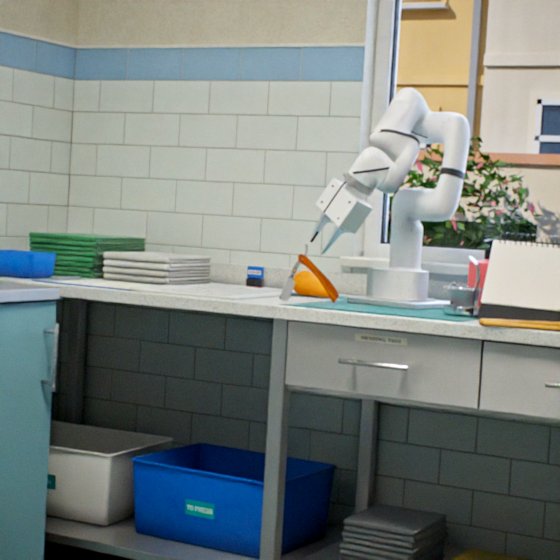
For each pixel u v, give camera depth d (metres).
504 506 3.507
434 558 3.341
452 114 3.266
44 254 3.587
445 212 3.233
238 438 3.886
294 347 3.091
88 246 3.732
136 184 4.039
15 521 3.205
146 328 4.031
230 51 3.874
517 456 3.487
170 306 3.221
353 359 3.009
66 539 3.420
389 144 3.191
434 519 3.326
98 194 4.106
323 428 3.755
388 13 3.717
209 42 3.908
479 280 3.045
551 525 3.448
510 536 3.500
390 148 3.195
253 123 3.843
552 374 2.802
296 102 3.775
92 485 3.538
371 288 3.336
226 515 3.335
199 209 3.934
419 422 3.616
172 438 3.811
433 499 3.601
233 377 3.890
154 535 3.455
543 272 2.971
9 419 3.155
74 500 3.569
